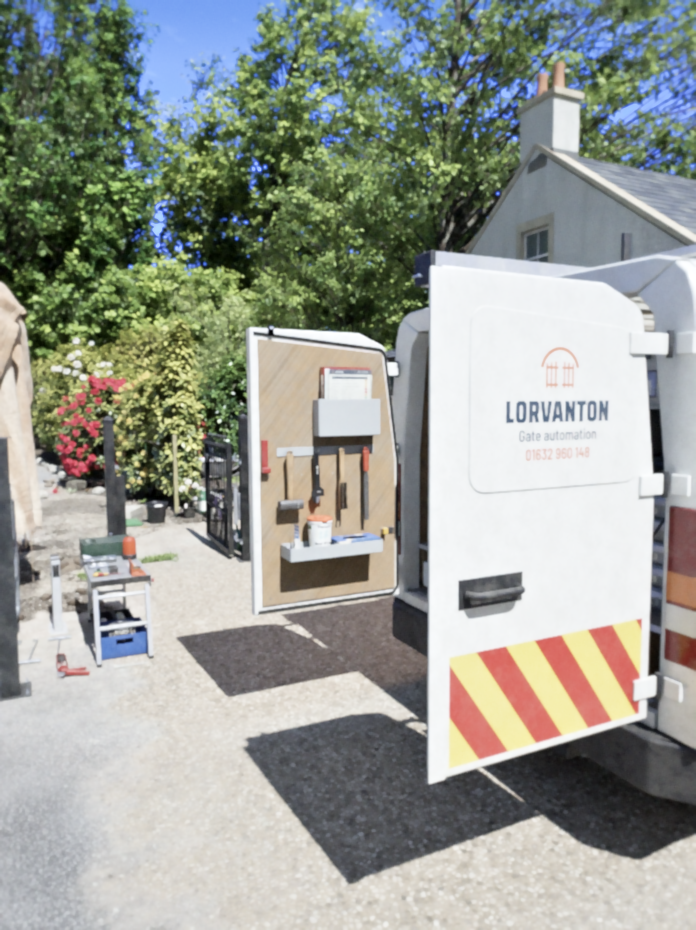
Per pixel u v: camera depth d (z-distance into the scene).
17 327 5.176
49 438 15.843
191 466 9.712
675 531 2.023
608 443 1.923
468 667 1.769
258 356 3.016
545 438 1.820
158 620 4.804
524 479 1.799
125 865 2.258
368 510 3.270
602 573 1.958
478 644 1.779
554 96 11.106
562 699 1.926
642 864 2.246
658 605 2.373
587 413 1.878
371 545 3.188
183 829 2.447
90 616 4.669
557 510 1.864
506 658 1.823
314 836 2.402
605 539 1.953
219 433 14.465
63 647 4.284
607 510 1.947
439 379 1.651
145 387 10.651
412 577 3.536
